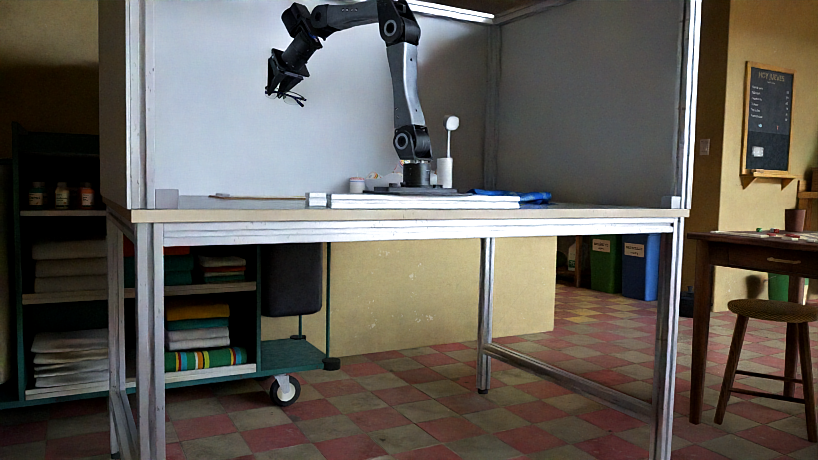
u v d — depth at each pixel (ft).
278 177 7.206
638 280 16.347
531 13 7.808
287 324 9.787
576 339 11.966
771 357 10.935
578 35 7.171
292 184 7.294
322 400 8.314
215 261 7.462
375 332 10.695
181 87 6.613
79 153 6.513
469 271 11.545
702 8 15.043
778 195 15.847
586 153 7.095
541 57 7.734
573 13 7.235
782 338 12.378
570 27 7.282
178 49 6.570
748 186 15.211
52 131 8.049
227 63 6.828
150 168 3.566
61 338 6.836
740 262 7.181
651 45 6.281
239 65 6.893
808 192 15.955
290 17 5.376
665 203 5.857
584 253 18.905
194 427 7.297
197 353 7.483
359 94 7.625
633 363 10.399
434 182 7.135
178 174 6.664
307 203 4.594
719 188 14.735
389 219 4.350
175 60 6.564
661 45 6.175
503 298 11.974
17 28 7.778
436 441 7.067
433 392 8.736
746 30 14.738
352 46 7.534
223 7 6.763
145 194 3.584
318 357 8.367
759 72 15.010
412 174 4.675
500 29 8.425
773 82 15.311
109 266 6.238
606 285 17.352
